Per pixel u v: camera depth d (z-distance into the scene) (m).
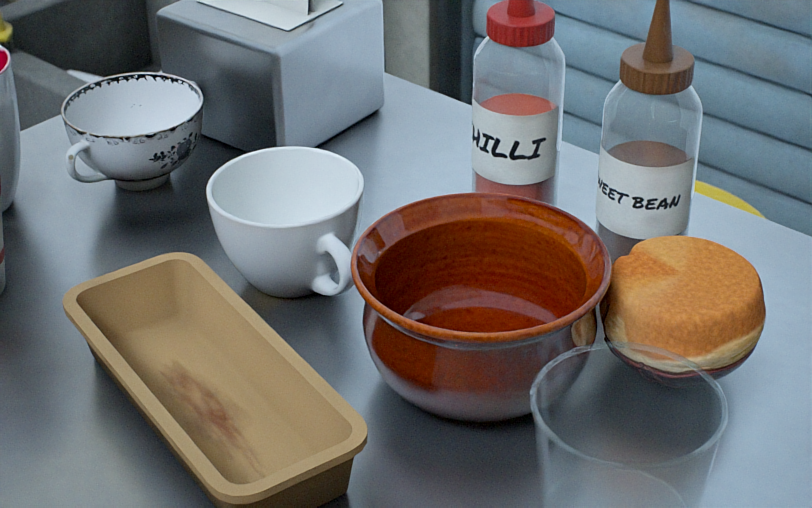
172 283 0.811
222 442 0.725
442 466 0.713
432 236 0.789
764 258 0.874
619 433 0.734
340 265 0.789
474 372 0.698
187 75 0.994
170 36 0.987
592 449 0.723
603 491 0.697
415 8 2.513
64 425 0.743
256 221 0.871
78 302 0.776
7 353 0.797
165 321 0.814
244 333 0.759
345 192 0.857
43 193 0.950
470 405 0.710
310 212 0.877
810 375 0.774
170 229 0.909
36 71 2.181
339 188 0.861
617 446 0.725
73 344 0.804
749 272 0.747
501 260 0.806
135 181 0.935
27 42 2.408
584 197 0.939
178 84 0.971
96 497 0.696
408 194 0.945
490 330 0.796
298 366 0.719
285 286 0.823
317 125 0.989
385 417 0.747
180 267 0.808
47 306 0.837
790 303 0.833
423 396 0.717
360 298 0.841
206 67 0.977
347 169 0.850
